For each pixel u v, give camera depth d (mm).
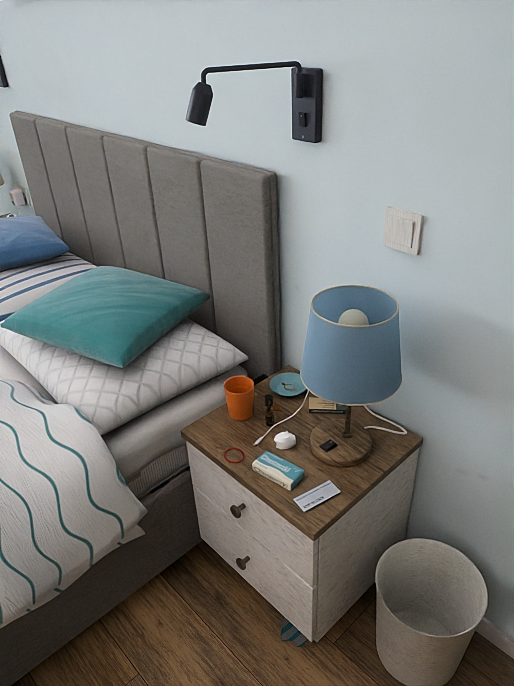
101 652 1389
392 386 1080
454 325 1085
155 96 1502
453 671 1264
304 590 1185
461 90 892
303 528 1065
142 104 1562
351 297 1155
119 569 1389
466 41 855
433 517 1357
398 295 1159
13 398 1272
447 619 1383
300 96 1090
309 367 1095
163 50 1400
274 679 1317
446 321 1096
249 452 1241
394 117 1000
